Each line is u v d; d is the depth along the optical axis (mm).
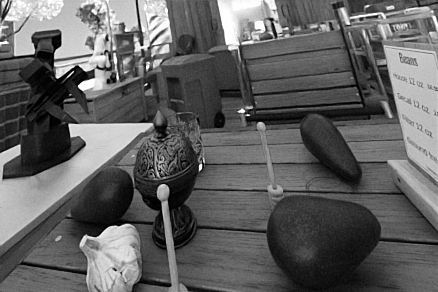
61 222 338
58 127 632
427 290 185
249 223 279
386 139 408
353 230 201
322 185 322
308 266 187
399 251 218
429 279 192
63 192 447
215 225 285
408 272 200
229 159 430
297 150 421
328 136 351
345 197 294
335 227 200
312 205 215
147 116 3085
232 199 325
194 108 2266
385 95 1872
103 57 2731
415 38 2041
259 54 936
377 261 213
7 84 1900
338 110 799
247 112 2198
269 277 215
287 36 2311
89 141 698
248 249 246
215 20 4283
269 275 217
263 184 345
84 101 531
